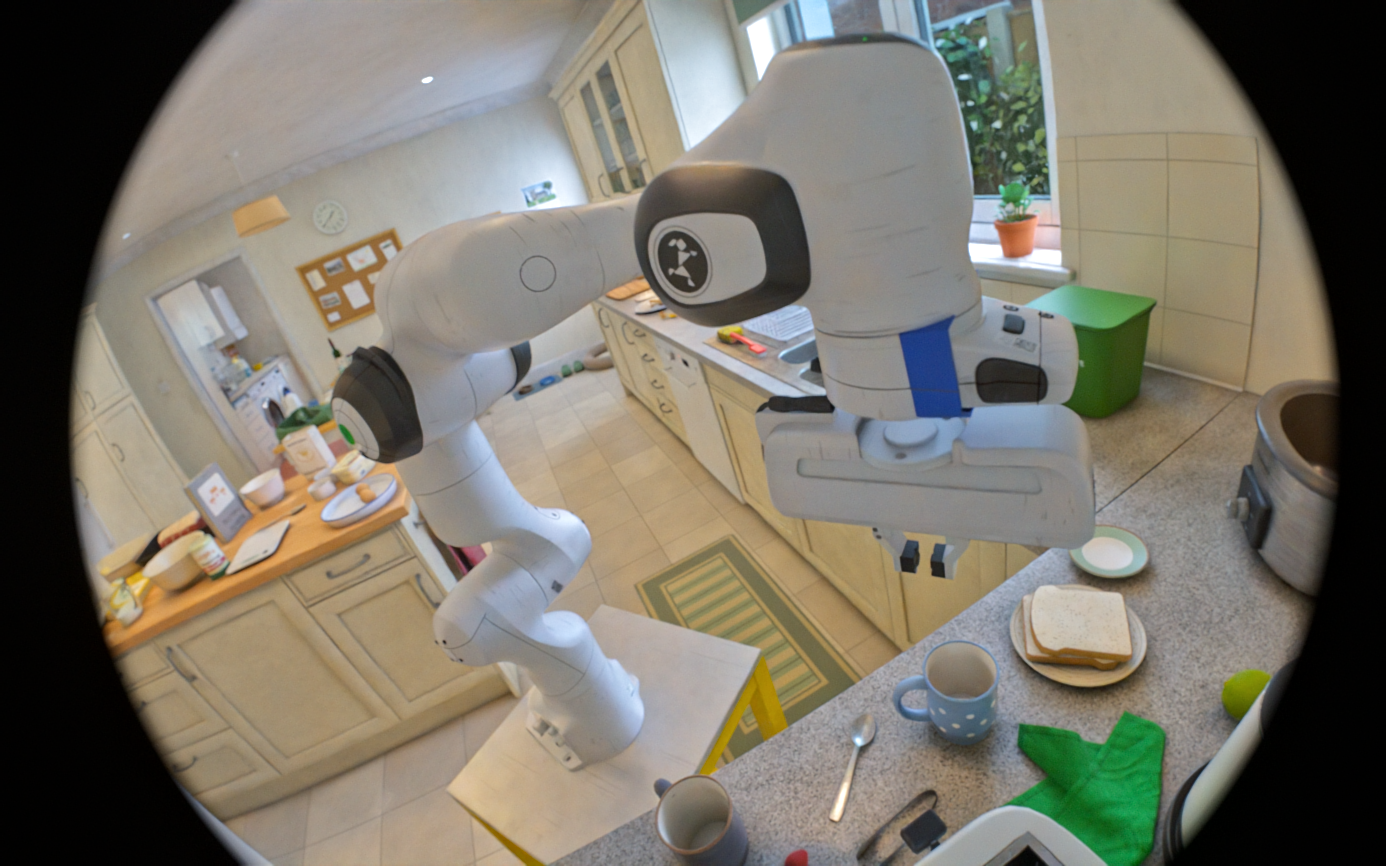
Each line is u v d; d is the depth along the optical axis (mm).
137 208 2808
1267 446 597
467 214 4719
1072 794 494
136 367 3969
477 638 654
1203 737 497
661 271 292
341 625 1649
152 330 3951
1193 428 914
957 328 255
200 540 1503
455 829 1584
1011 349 246
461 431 618
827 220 242
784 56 224
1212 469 817
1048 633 639
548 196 4932
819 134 226
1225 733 487
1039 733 555
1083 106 1018
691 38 1942
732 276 268
